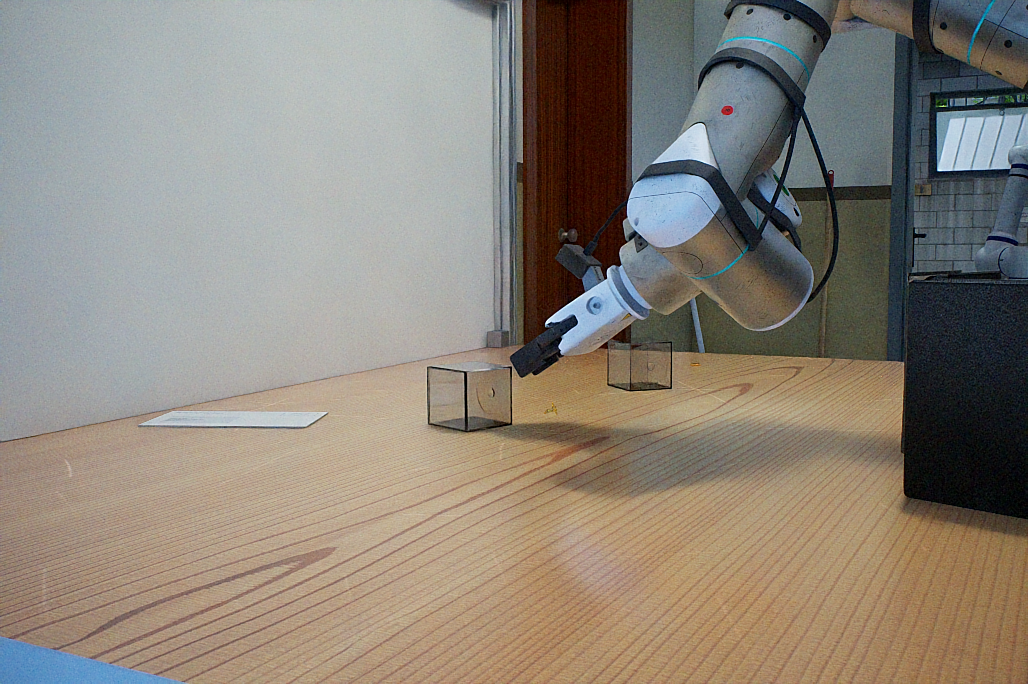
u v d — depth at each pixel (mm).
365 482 997
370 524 847
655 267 1153
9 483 1001
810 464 1067
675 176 991
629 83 3860
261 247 1614
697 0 4658
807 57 1053
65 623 628
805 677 544
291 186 1674
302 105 1693
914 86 4751
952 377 889
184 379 1475
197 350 1496
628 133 3868
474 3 2202
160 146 1419
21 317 1231
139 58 1380
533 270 3125
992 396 865
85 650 586
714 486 973
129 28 1363
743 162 1000
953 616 632
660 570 724
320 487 977
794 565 733
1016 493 855
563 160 3922
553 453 1130
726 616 634
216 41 1509
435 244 2090
